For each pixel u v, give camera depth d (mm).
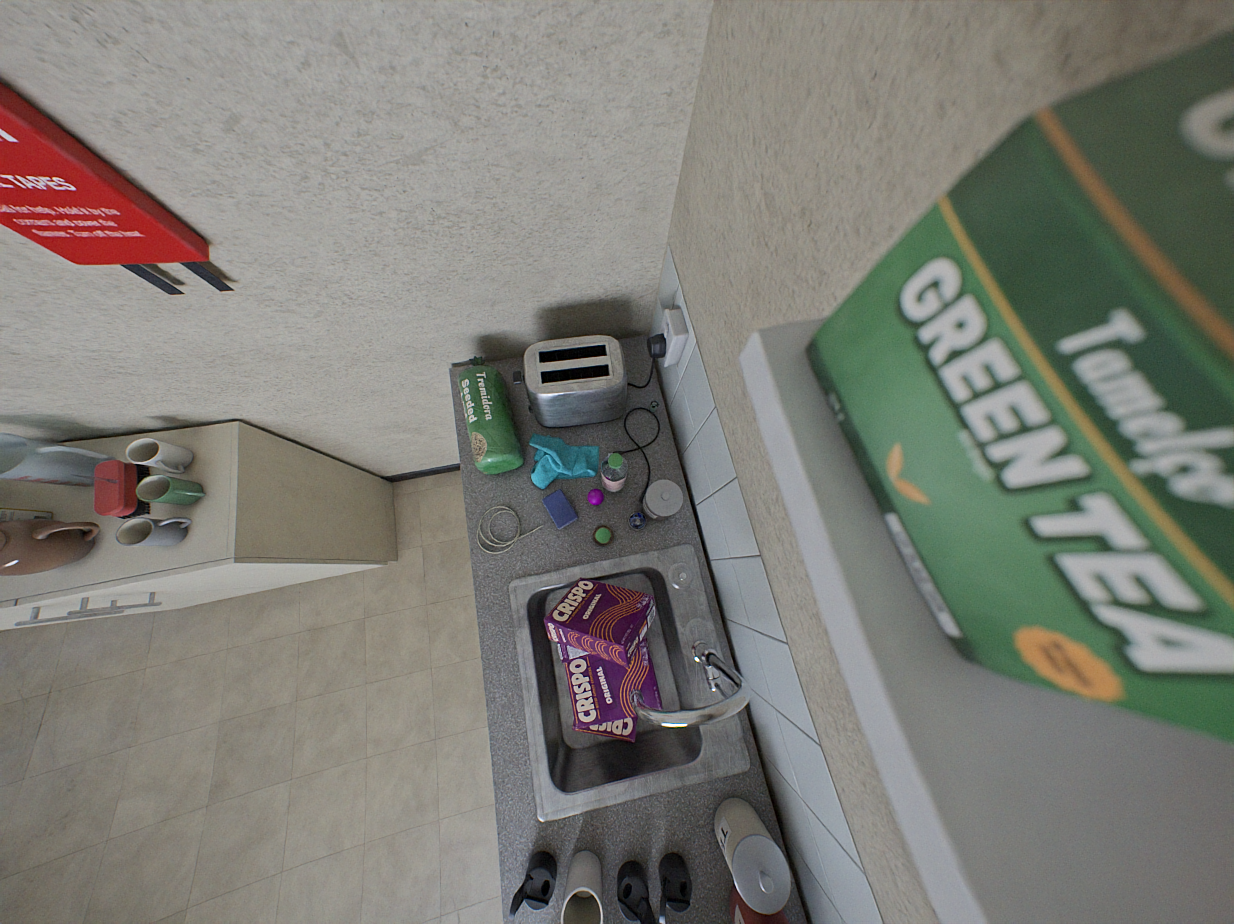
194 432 1131
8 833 1593
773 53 407
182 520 1024
